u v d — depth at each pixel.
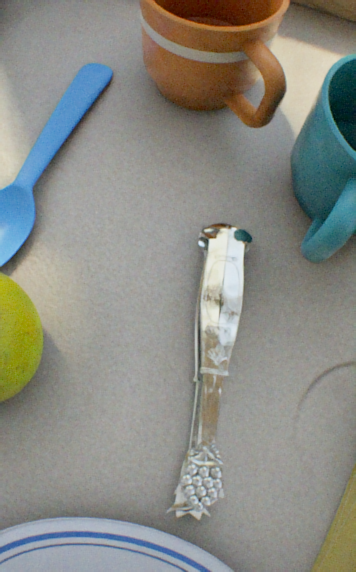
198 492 0.194
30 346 0.203
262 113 0.233
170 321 0.255
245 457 0.242
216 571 0.212
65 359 0.247
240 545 0.230
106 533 0.214
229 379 0.250
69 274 0.257
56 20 0.298
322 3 0.303
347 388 0.253
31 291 0.254
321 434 0.246
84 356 0.248
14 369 0.195
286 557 0.230
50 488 0.232
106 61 0.290
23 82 0.284
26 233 0.253
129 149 0.276
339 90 0.229
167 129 0.280
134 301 0.256
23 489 0.230
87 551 0.214
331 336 0.259
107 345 0.250
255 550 0.230
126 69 0.289
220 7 0.265
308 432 0.246
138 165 0.274
